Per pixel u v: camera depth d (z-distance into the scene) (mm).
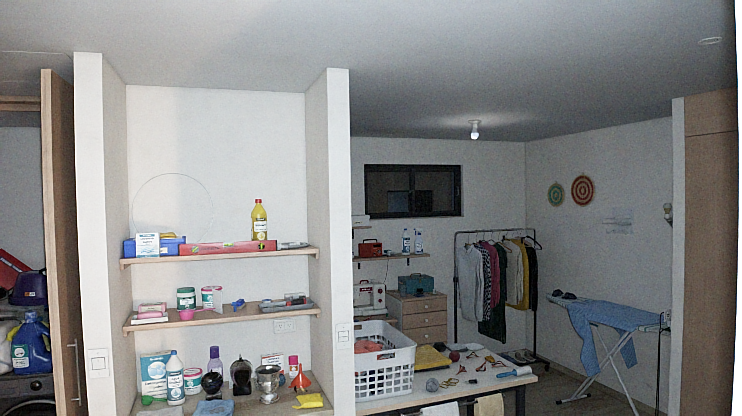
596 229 4082
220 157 2347
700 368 2590
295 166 2480
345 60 1899
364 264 4404
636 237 3679
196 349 2328
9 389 2452
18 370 2452
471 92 2535
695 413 2616
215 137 2336
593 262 4124
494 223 4890
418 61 1931
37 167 3028
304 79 2193
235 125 2368
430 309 4161
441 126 3786
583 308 3545
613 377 3919
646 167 3570
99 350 1713
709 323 2539
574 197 4307
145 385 2148
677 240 2725
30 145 3010
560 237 4524
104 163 1723
